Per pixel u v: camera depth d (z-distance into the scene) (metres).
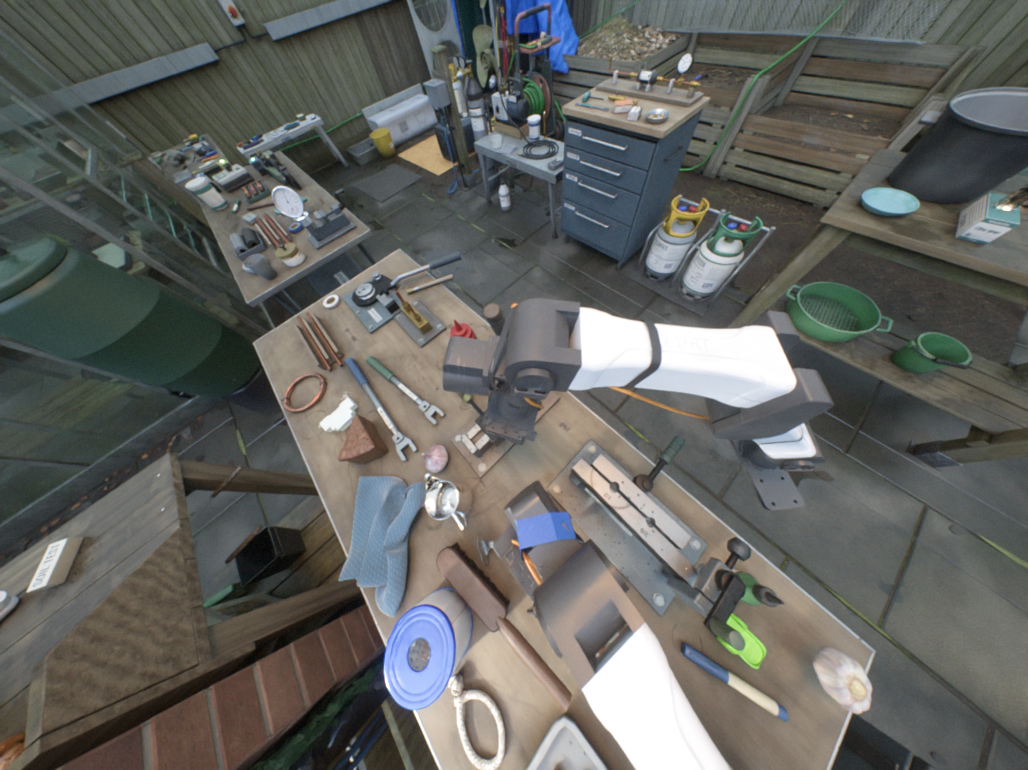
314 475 0.615
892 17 1.903
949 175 0.809
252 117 2.886
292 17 2.651
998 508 1.081
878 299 1.600
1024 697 0.854
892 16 1.901
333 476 0.609
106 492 1.599
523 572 0.352
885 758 0.391
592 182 1.628
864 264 1.734
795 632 0.404
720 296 1.750
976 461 1.052
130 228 2.349
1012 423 0.998
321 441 0.655
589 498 0.518
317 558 1.027
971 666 0.896
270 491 0.923
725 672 0.384
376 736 0.736
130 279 1.077
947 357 1.077
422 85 3.707
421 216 2.653
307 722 0.524
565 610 0.207
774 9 2.052
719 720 0.373
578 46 2.811
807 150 1.889
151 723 0.359
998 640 0.916
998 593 0.970
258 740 0.424
